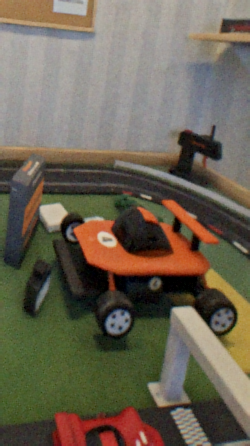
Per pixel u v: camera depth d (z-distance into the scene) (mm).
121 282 446
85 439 272
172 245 464
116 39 935
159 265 422
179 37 968
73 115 956
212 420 314
